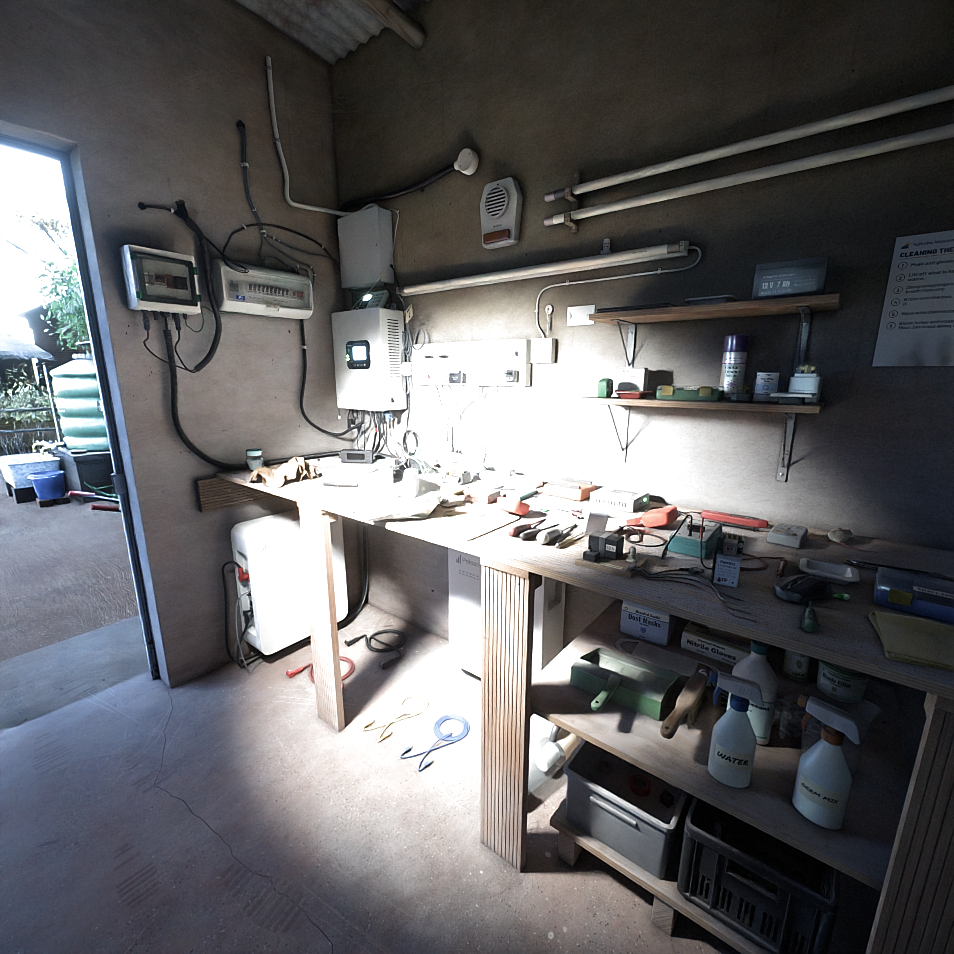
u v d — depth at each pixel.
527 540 1.189
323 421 2.368
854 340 1.176
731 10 1.208
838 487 1.247
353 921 1.135
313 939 1.099
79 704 1.877
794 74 1.155
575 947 1.086
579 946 1.088
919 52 1.021
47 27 1.416
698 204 1.329
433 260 1.961
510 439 1.880
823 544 1.169
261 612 2.031
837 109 1.118
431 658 2.192
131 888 1.207
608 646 1.422
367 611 2.624
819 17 1.109
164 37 1.642
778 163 1.204
